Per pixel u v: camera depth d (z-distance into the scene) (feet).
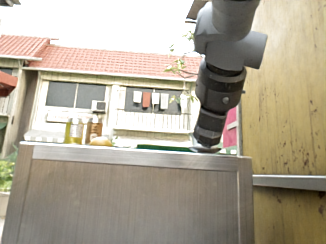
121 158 3.213
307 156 3.156
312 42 3.242
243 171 3.248
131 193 3.121
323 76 3.005
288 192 3.444
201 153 3.621
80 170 3.158
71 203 3.059
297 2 3.620
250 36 2.176
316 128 3.045
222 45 2.183
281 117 3.765
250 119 4.723
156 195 3.130
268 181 3.767
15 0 9.942
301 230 3.136
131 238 2.996
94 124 4.129
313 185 2.867
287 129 3.599
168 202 3.116
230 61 2.203
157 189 3.148
